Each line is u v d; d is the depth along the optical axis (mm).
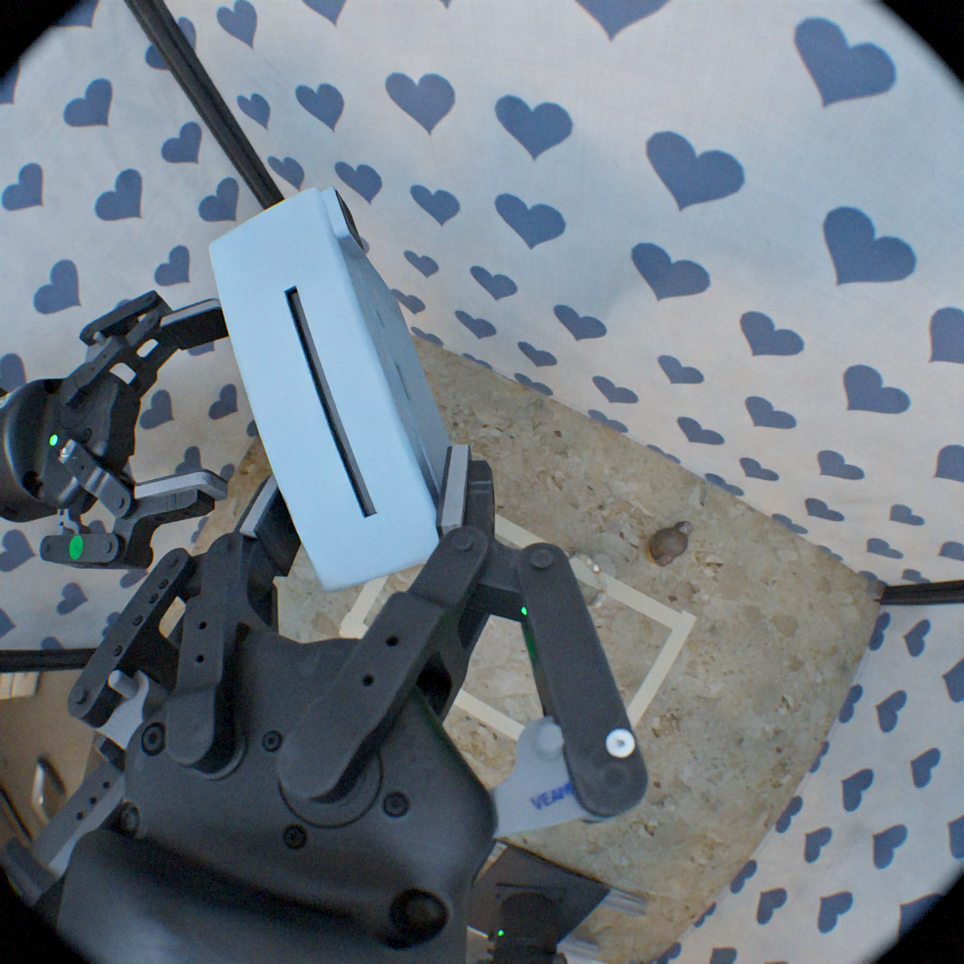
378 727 62
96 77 127
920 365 144
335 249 110
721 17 75
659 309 255
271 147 274
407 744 64
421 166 239
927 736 199
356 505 118
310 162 278
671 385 326
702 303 226
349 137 234
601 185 189
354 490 119
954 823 110
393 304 196
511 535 453
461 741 403
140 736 62
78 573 330
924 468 194
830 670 361
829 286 154
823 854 222
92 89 132
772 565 405
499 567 97
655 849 338
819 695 355
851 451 241
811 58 69
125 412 160
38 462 136
